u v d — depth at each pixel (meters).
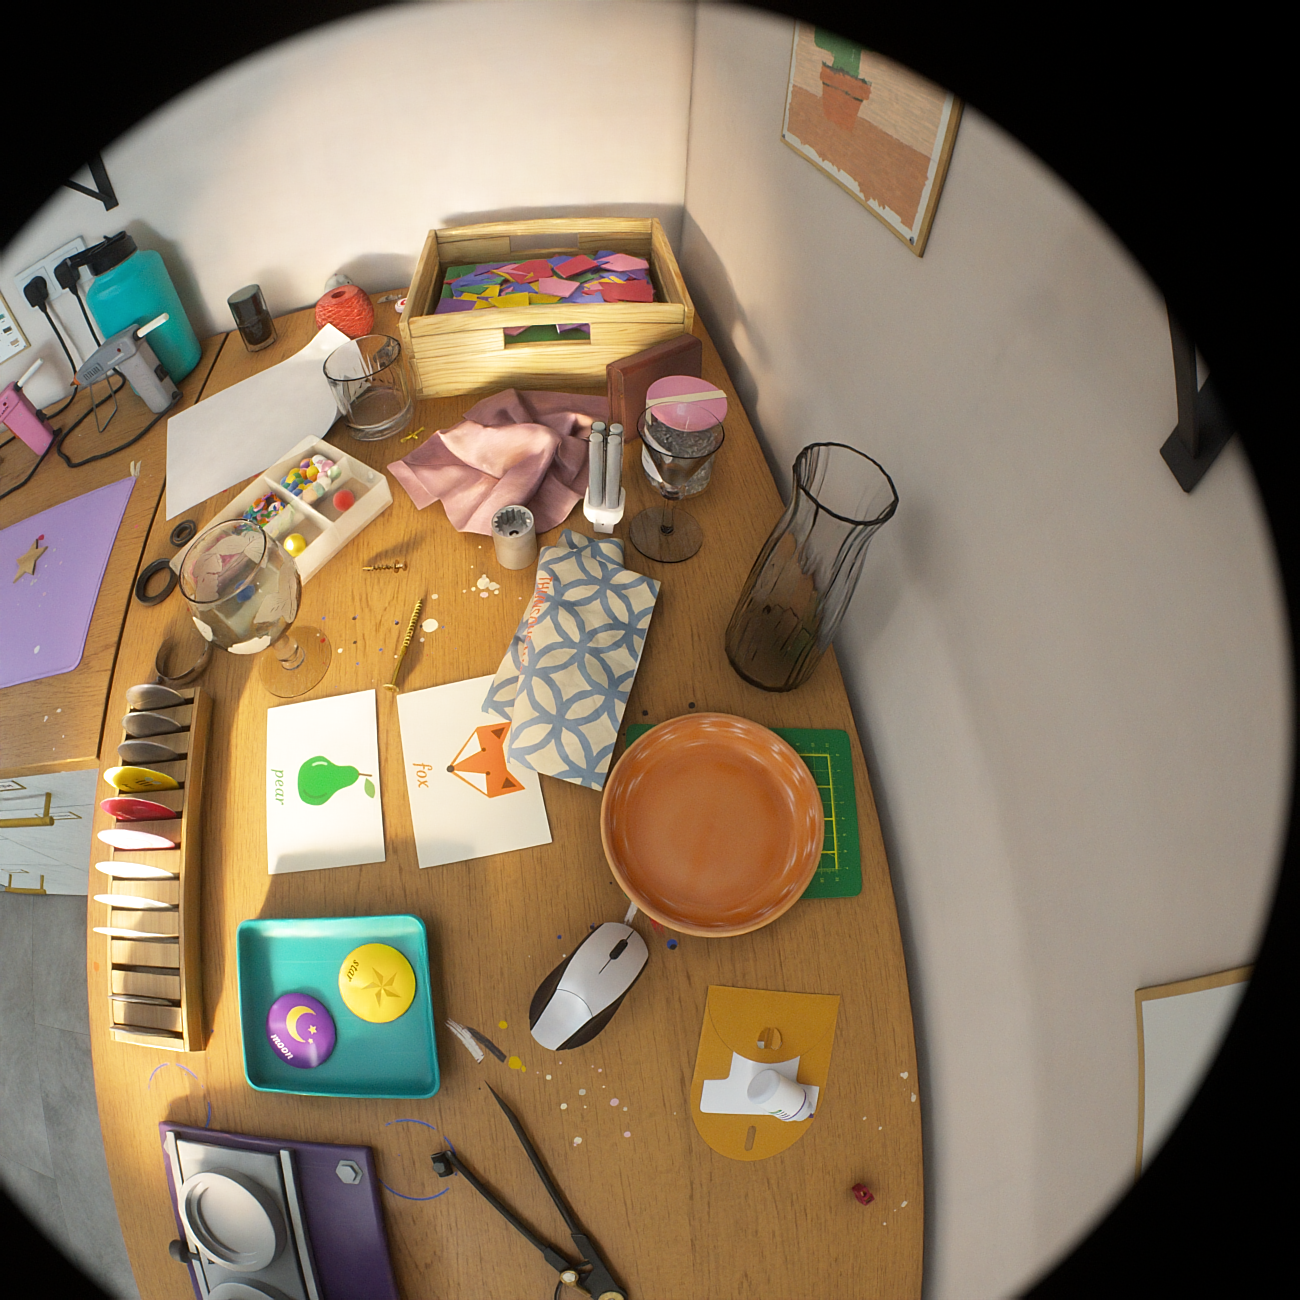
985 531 0.312
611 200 0.703
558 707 0.487
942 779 0.397
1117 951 0.214
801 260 0.446
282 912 0.455
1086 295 0.170
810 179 0.374
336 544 0.588
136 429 0.702
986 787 0.343
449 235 0.675
